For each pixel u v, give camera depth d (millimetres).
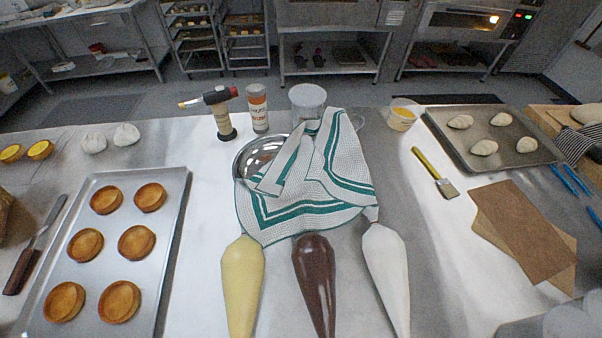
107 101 2414
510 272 465
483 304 428
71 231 529
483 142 688
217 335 405
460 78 2760
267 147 702
